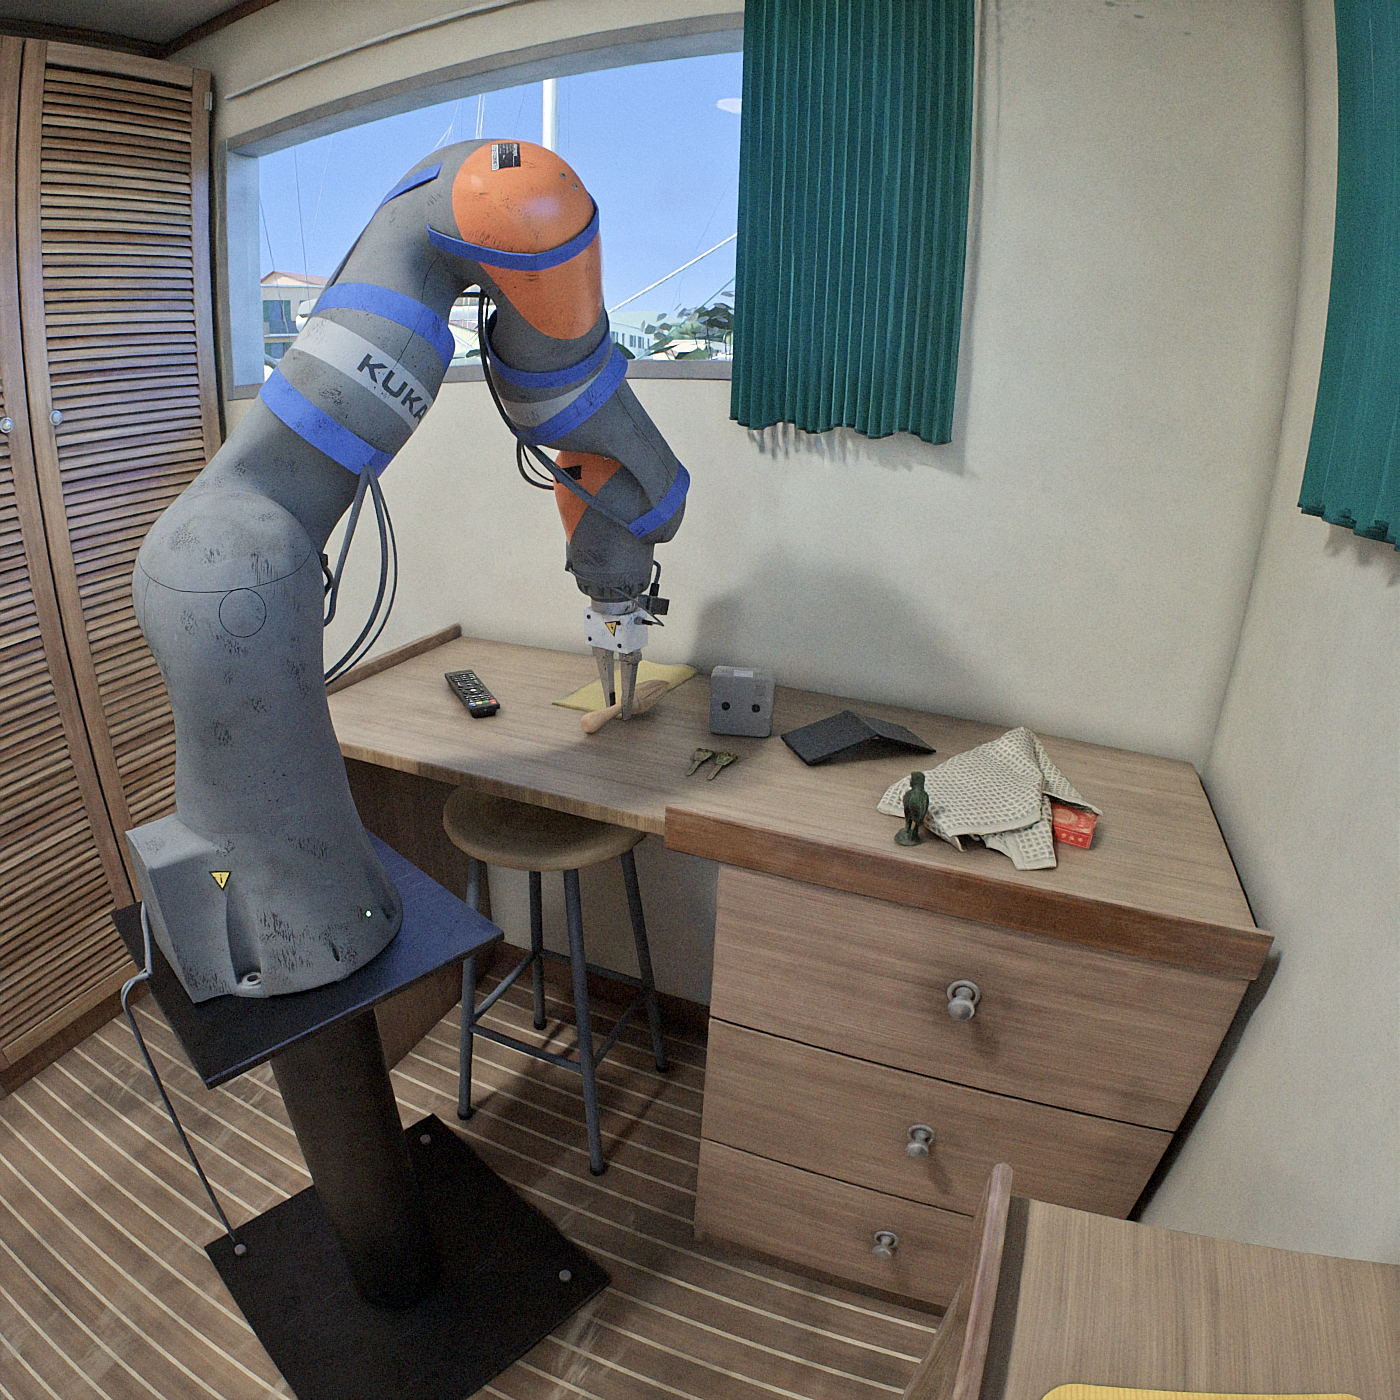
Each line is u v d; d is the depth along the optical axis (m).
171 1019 0.673
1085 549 1.035
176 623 0.574
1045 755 1.019
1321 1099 0.514
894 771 1.019
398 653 1.357
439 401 1.344
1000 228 0.915
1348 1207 0.422
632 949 1.644
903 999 0.851
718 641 1.314
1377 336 0.486
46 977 1.371
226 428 1.568
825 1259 1.074
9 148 0.921
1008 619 1.116
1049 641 1.103
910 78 0.851
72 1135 1.251
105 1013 1.526
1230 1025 0.758
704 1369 0.996
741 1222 1.110
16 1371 0.824
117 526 1.368
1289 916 0.672
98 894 1.471
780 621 1.259
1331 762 0.638
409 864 0.939
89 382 1.236
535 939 1.501
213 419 1.510
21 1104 1.291
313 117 1.206
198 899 0.683
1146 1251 0.370
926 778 0.921
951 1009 0.796
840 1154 0.977
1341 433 0.567
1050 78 0.803
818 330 1.032
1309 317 0.751
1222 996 0.700
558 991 1.750
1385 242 0.452
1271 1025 0.652
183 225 1.306
